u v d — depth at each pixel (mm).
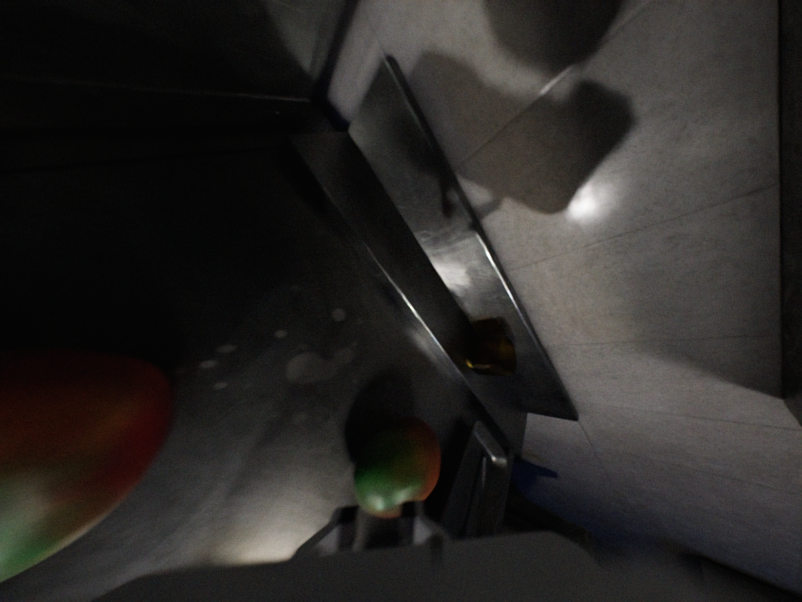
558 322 389
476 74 245
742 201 206
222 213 230
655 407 395
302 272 275
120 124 185
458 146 298
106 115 175
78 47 140
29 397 101
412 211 376
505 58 226
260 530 199
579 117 225
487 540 96
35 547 100
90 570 140
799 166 166
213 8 161
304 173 291
